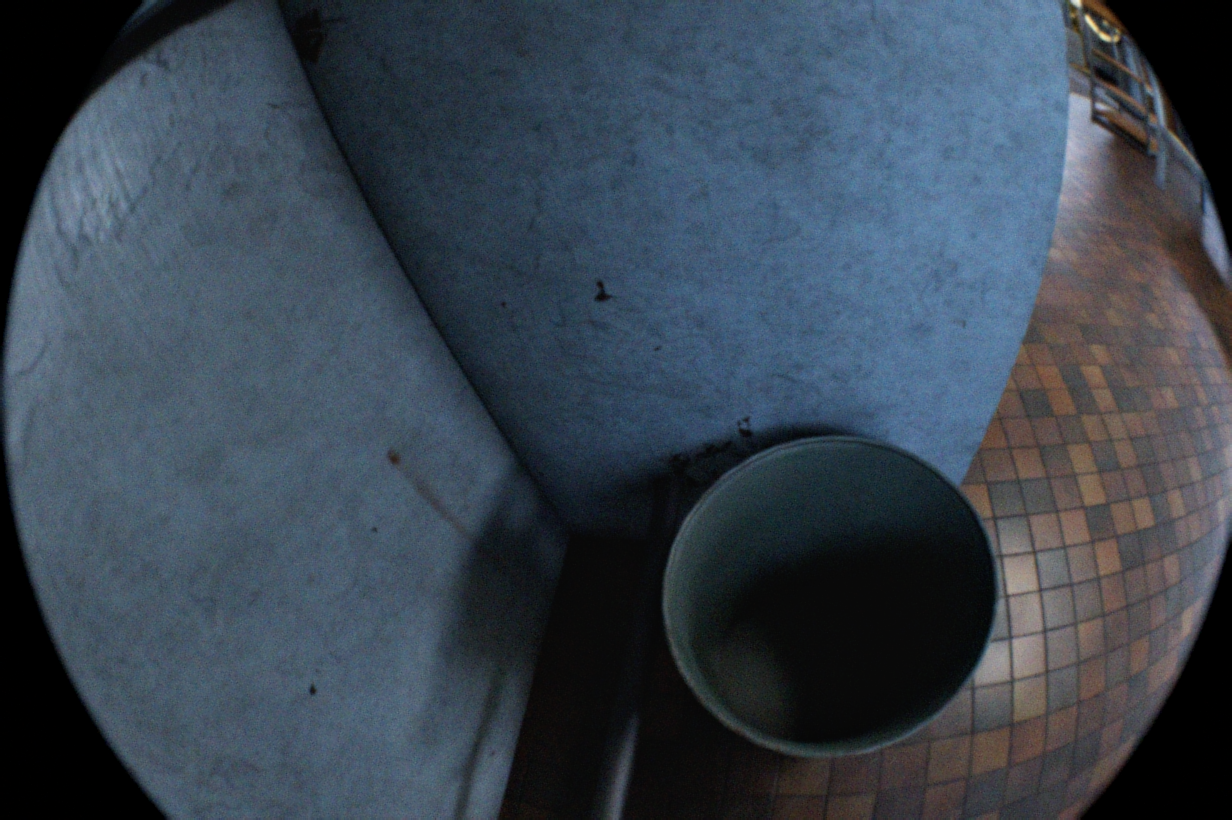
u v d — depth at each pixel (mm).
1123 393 534
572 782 434
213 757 145
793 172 252
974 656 226
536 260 334
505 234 321
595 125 254
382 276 339
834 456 369
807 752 219
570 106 247
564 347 394
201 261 190
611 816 294
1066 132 171
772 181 259
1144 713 191
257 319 233
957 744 346
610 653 539
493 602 470
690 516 349
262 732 190
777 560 484
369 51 225
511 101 248
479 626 441
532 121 257
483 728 422
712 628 441
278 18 195
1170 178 935
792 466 380
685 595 350
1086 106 1546
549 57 225
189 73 146
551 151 270
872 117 215
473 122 261
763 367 370
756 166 255
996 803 268
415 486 373
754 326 342
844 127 224
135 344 153
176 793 96
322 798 213
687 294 333
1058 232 845
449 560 408
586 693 509
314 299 276
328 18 204
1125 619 327
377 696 297
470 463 450
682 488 519
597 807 301
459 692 395
